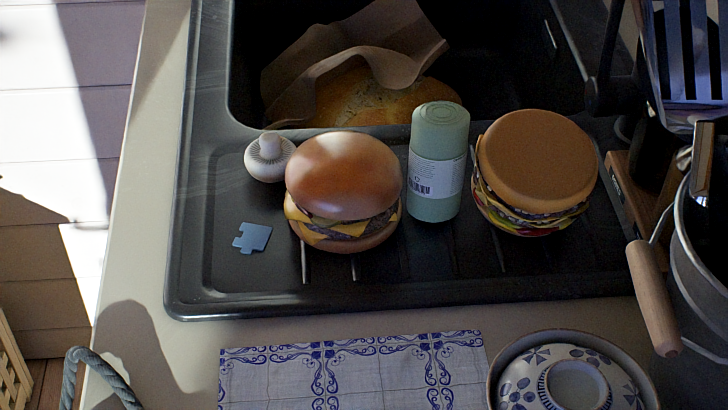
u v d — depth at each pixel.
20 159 1.405
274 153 0.801
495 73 1.208
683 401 0.592
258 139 0.819
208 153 0.842
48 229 1.519
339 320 0.710
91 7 1.227
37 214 1.493
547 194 0.710
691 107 0.547
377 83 1.059
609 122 0.881
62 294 1.640
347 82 1.052
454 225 0.784
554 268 0.748
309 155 0.736
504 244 0.768
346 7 1.180
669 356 0.533
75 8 1.226
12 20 1.231
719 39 0.516
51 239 1.537
